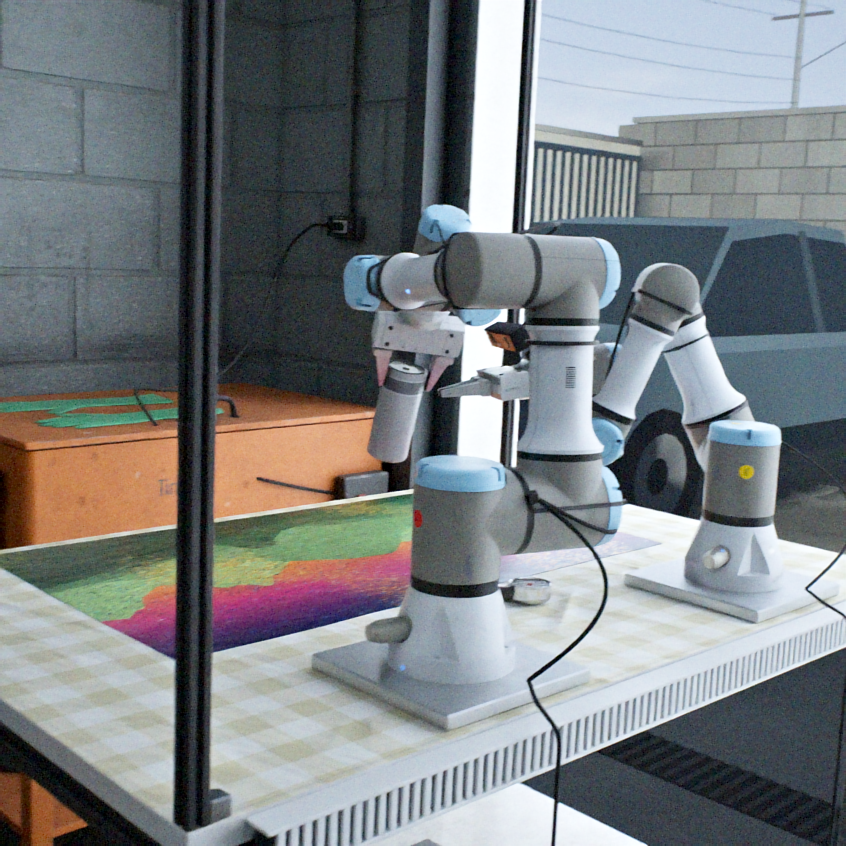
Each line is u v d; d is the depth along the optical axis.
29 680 1.119
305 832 0.883
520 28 2.459
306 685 1.137
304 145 2.793
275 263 2.893
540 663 1.182
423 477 1.123
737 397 1.595
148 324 2.663
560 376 1.169
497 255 1.111
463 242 1.120
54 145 2.448
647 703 1.185
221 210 2.761
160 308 2.680
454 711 1.050
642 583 1.514
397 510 1.905
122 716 1.045
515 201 2.151
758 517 1.479
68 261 2.505
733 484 1.472
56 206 2.470
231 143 2.758
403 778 0.954
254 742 1.003
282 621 1.323
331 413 2.372
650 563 1.648
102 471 2.005
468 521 1.112
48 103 2.427
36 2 2.380
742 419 1.586
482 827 2.081
